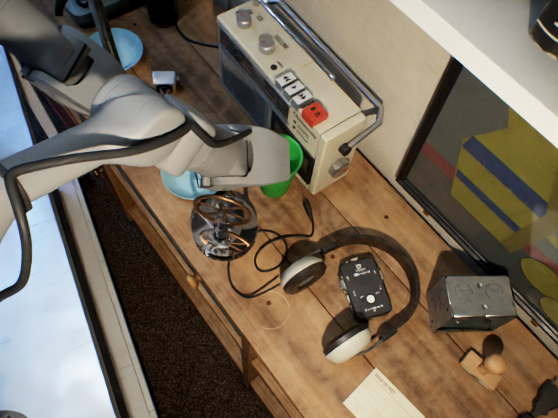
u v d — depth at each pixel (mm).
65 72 653
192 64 1028
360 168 943
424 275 859
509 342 817
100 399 765
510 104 343
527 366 802
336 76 909
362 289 816
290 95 773
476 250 836
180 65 1025
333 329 810
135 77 494
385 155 919
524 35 349
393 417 755
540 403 764
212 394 1438
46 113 1342
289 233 878
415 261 869
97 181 1710
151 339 1494
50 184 419
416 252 876
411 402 768
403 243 882
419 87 748
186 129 492
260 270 842
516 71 334
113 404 769
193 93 996
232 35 837
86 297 1242
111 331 1282
